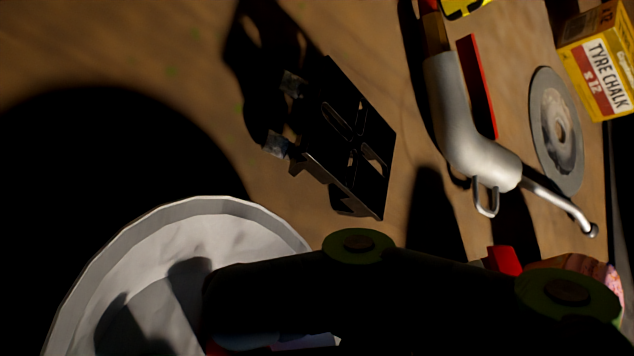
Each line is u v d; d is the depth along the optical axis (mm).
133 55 203
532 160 417
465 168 325
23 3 179
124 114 197
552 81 463
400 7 328
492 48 401
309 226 249
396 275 95
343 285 97
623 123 563
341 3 290
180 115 212
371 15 307
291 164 234
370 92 296
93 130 188
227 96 229
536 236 402
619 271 491
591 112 510
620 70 469
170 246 183
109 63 196
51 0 185
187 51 219
